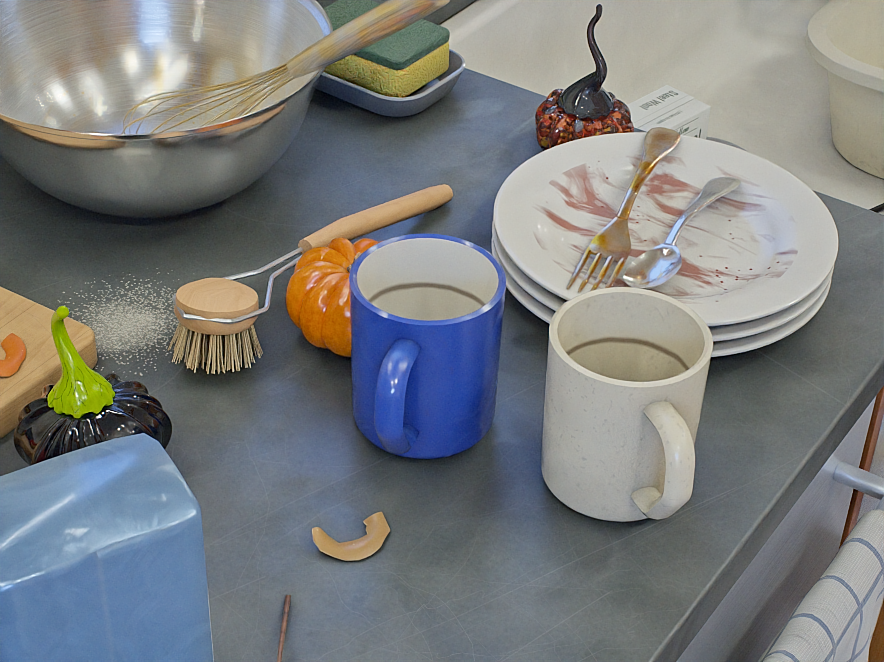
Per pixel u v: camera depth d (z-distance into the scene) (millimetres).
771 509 879
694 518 869
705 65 1784
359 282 879
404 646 792
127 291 1011
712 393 951
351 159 1141
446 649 791
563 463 852
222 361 935
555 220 1031
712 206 1055
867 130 1590
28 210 1078
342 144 1156
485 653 790
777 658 951
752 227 1037
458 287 911
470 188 1116
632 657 791
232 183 1031
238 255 1045
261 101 1052
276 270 1034
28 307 959
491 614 810
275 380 948
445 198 1087
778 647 961
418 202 1064
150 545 622
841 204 1115
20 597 604
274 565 832
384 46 1172
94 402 843
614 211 1046
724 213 1049
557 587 826
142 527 623
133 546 619
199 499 868
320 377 951
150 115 1070
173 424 915
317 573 828
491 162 1143
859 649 1031
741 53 1817
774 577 1063
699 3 1761
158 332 980
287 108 1014
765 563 1026
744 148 1659
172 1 1159
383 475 887
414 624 803
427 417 873
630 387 802
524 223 1013
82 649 635
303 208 1090
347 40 997
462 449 896
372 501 871
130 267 1031
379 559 837
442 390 863
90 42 1154
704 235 1028
